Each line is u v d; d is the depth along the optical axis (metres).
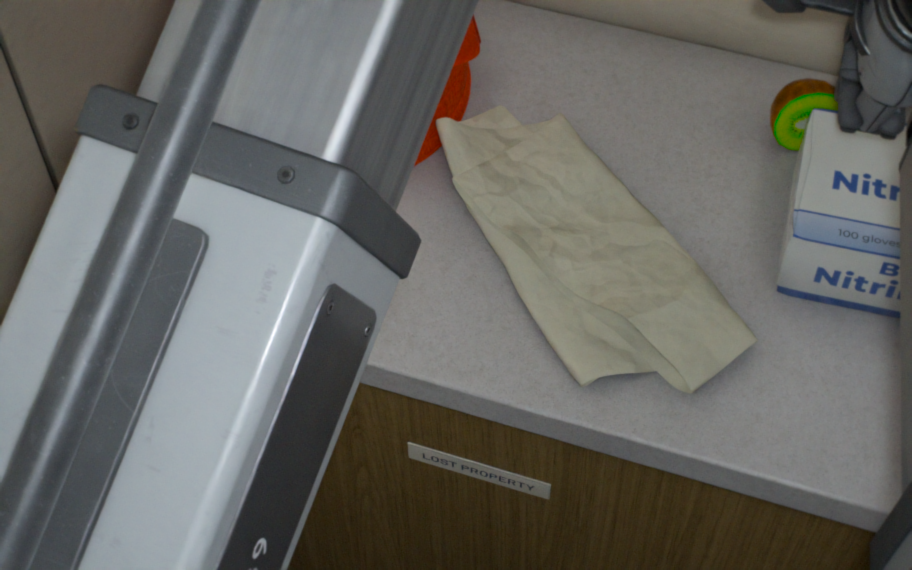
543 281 0.948
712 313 0.923
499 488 1.028
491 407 0.919
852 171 0.937
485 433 0.970
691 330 0.915
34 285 0.397
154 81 0.410
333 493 1.131
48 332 0.394
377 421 1.009
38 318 0.395
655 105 1.065
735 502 0.930
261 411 0.381
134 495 0.380
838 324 0.943
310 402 0.413
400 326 0.945
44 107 0.973
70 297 0.394
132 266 0.363
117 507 0.380
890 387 0.913
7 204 0.959
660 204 1.007
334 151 0.396
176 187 0.368
